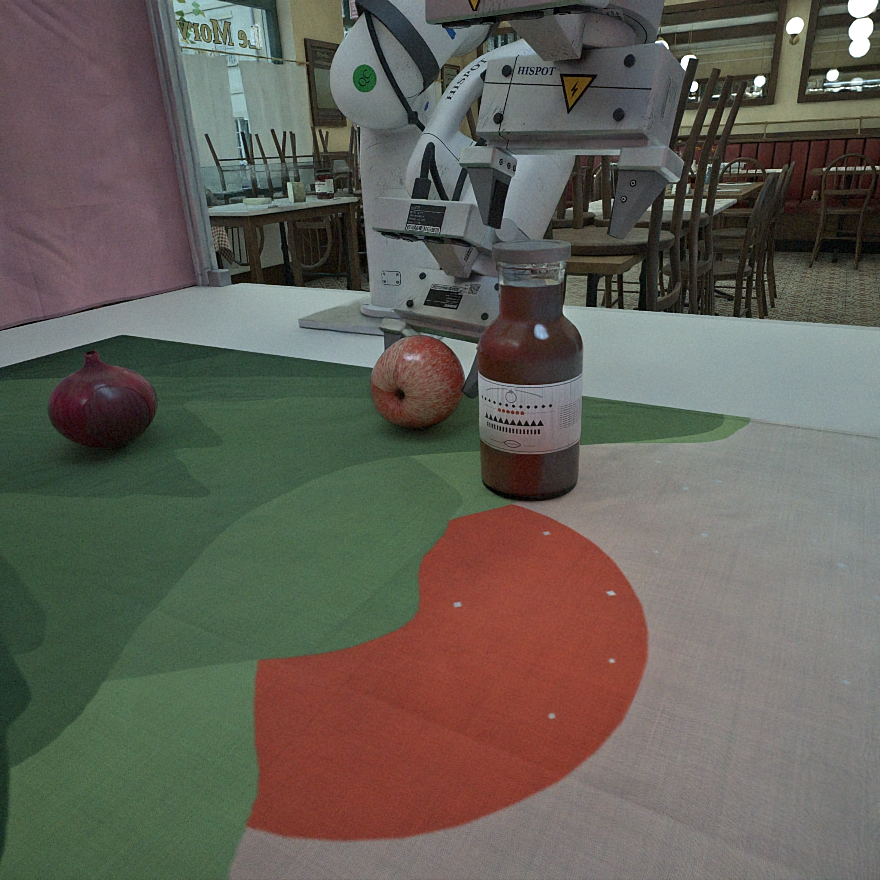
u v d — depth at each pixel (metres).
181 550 0.388
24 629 0.328
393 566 0.364
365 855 0.215
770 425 0.521
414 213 0.491
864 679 0.275
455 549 0.377
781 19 6.320
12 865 0.217
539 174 0.543
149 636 0.319
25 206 0.955
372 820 0.226
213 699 0.280
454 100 0.593
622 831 0.219
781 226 6.501
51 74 0.969
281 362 0.738
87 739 0.263
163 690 0.286
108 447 0.517
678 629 0.308
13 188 0.940
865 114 6.307
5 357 0.811
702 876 0.204
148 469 0.493
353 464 0.487
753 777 0.235
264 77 5.254
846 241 6.295
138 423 0.511
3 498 0.459
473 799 0.232
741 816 0.222
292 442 0.529
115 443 0.513
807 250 6.499
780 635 0.301
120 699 0.282
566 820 0.223
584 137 0.376
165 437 0.550
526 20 0.340
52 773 0.249
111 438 0.504
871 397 0.571
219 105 4.928
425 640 0.308
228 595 0.346
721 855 0.210
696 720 0.259
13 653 0.312
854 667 0.282
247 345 0.817
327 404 0.607
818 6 6.164
